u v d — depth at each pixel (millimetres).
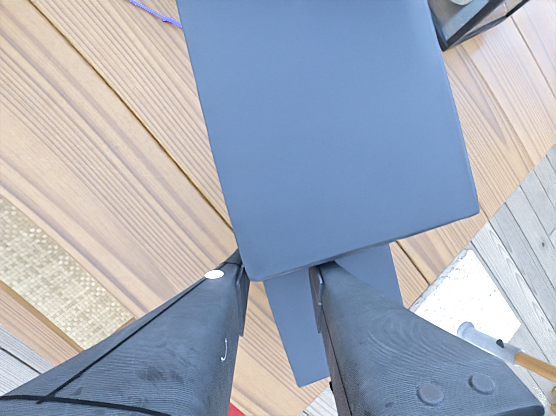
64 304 458
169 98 254
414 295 346
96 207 236
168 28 251
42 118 222
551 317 1524
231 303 76
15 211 434
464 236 370
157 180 253
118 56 239
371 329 65
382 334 63
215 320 64
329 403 1094
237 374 280
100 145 236
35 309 446
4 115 214
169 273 258
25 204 219
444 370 52
